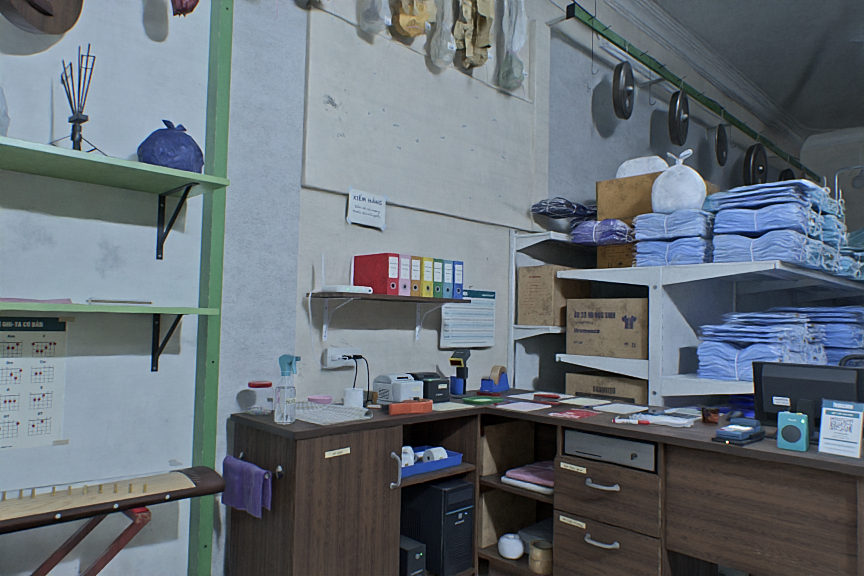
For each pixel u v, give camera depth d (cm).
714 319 329.5
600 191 349.3
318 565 197.2
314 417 216.3
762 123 673.7
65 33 191.1
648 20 468.1
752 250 254.1
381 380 256.6
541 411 247.6
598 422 223.3
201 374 214.5
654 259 283.9
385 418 221.1
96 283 196.1
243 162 233.1
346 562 205.0
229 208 228.8
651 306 284.0
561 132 389.1
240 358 230.9
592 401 280.9
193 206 219.1
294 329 247.8
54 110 188.6
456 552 245.8
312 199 255.0
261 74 239.2
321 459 198.7
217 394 215.0
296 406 223.7
